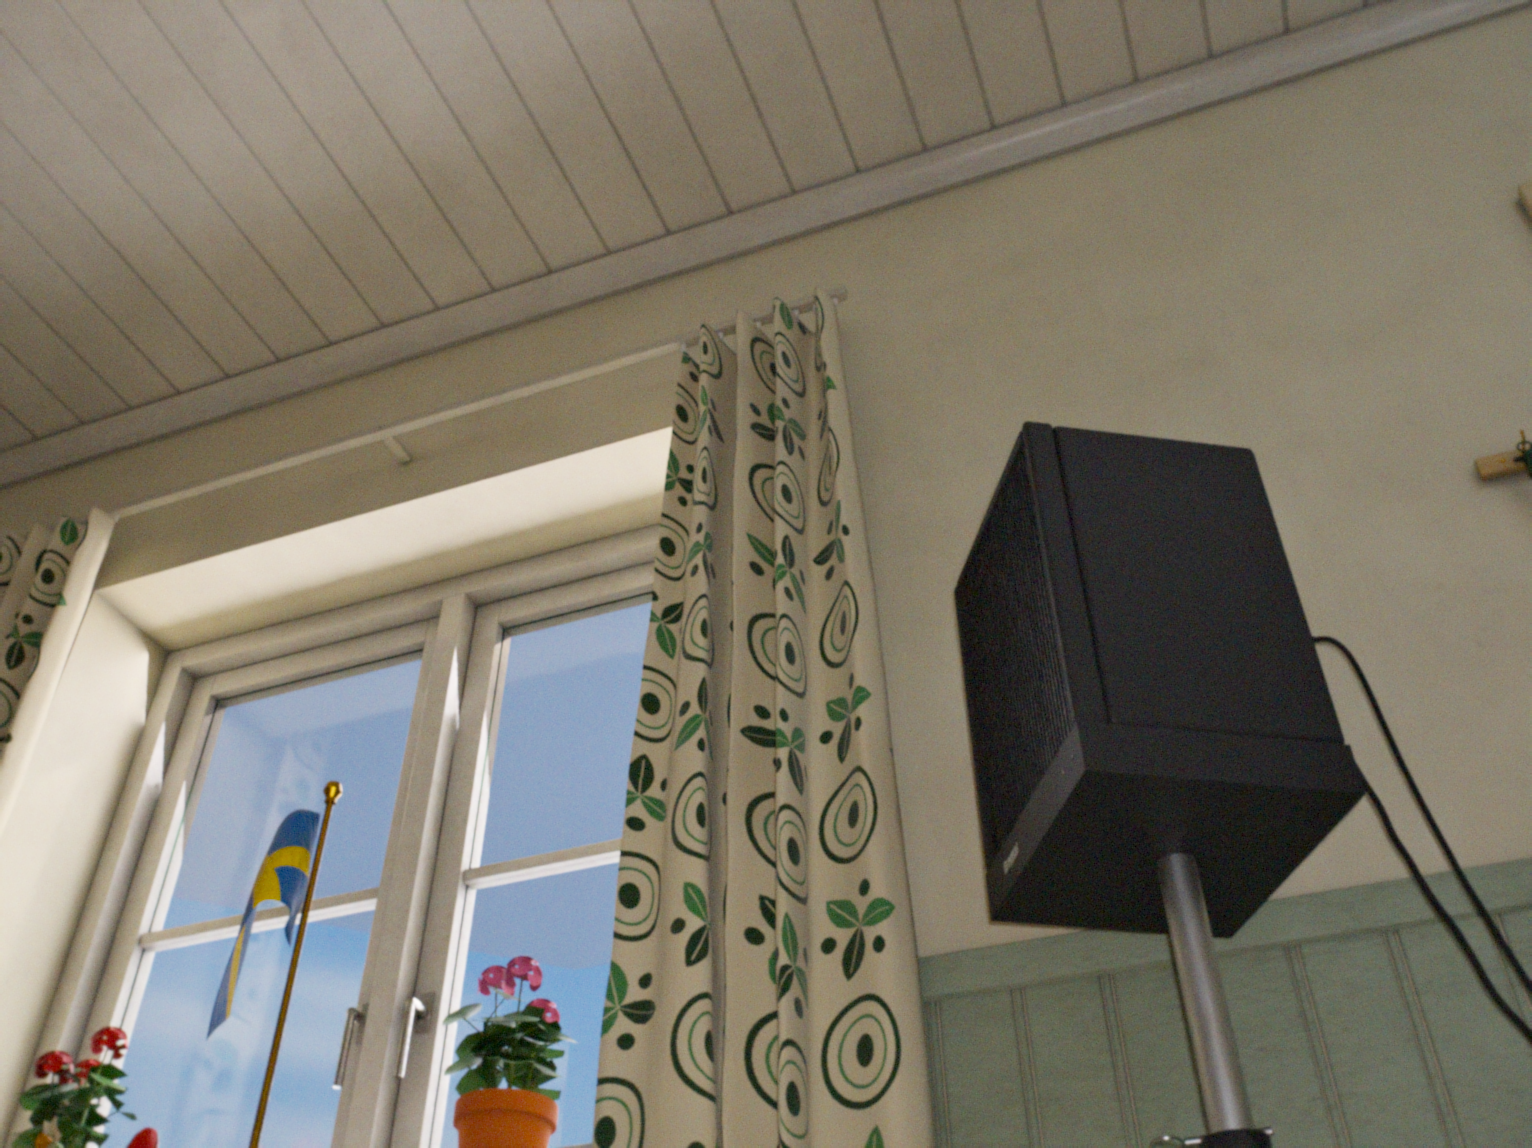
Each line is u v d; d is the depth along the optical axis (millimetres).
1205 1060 1167
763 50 2282
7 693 2369
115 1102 1957
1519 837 1429
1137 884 1327
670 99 2349
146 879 2463
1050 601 1312
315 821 1228
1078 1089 1433
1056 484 1386
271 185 2474
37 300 2668
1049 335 2117
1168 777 1182
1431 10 2215
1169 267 2113
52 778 2424
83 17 2235
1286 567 1364
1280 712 1246
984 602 1527
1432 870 1440
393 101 2350
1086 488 1390
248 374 2801
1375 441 1786
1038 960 1523
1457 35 2193
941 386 2135
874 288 2335
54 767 2433
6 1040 2214
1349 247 2005
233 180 2466
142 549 2653
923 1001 1548
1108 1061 1439
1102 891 1338
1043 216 2290
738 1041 1492
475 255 2591
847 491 1938
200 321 2708
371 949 2189
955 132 2398
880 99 2350
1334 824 1243
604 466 2374
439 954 2135
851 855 1627
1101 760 1181
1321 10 2232
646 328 2499
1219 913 1374
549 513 2464
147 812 2552
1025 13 2235
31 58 2288
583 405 2429
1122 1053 1439
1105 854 1283
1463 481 1704
